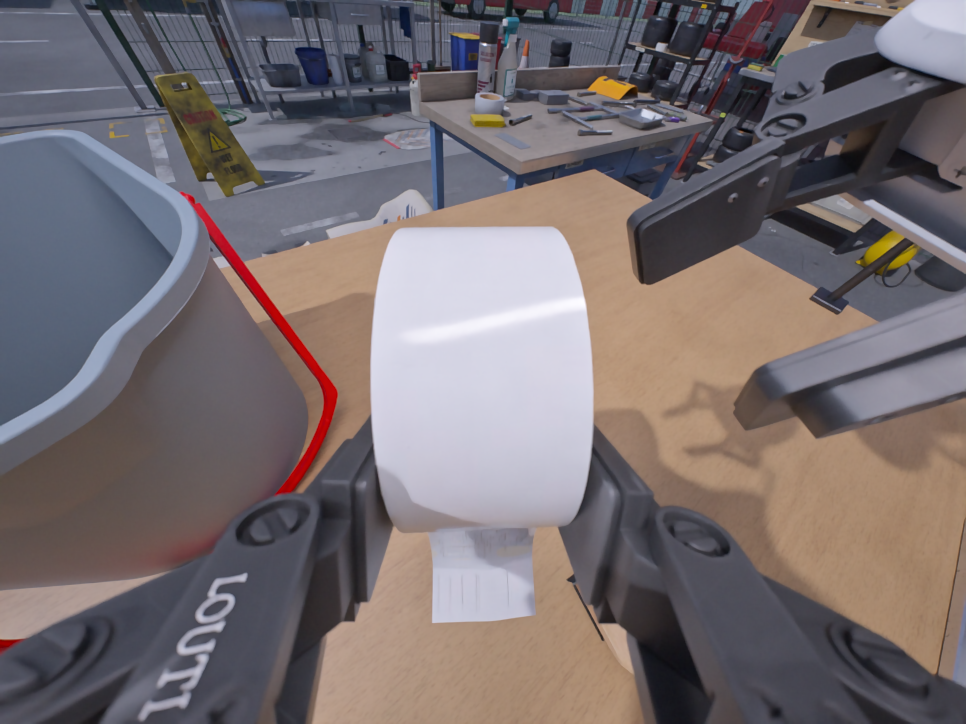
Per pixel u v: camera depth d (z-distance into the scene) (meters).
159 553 0.250
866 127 0.080
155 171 2.205
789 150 0.082
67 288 0.323
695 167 2.856
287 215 2.007
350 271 0.584
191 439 0.213
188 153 2.013
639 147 1.221
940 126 0.075
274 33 2.661
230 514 0.286
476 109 1.075
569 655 0.282
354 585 0.056
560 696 0.265
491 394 0.057
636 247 0.096
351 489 0.051
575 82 1.452
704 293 0.646
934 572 0.352
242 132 2.761
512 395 0.057
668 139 1.241
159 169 2.225
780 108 0.090
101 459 0.163
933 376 0.052
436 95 1.126
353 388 0.432
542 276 0.064
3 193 0.268
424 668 0.268
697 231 0.093
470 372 0.057
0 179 0.264
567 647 0.285
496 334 0.059
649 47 2.943
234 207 2.010
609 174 1.223
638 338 0.545
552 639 0.288
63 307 0.326
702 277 0.682
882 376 0.056
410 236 0.074
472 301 0.061
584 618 0.299
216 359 0.220
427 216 0.732
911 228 0.086
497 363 0.058
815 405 0.061
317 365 0.347
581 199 0.865
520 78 1.276
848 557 0.355
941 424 0.489
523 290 0.062
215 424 0.229
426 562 0.316
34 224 0.289
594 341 0.530
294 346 0.327
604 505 0.058
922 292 2.160
